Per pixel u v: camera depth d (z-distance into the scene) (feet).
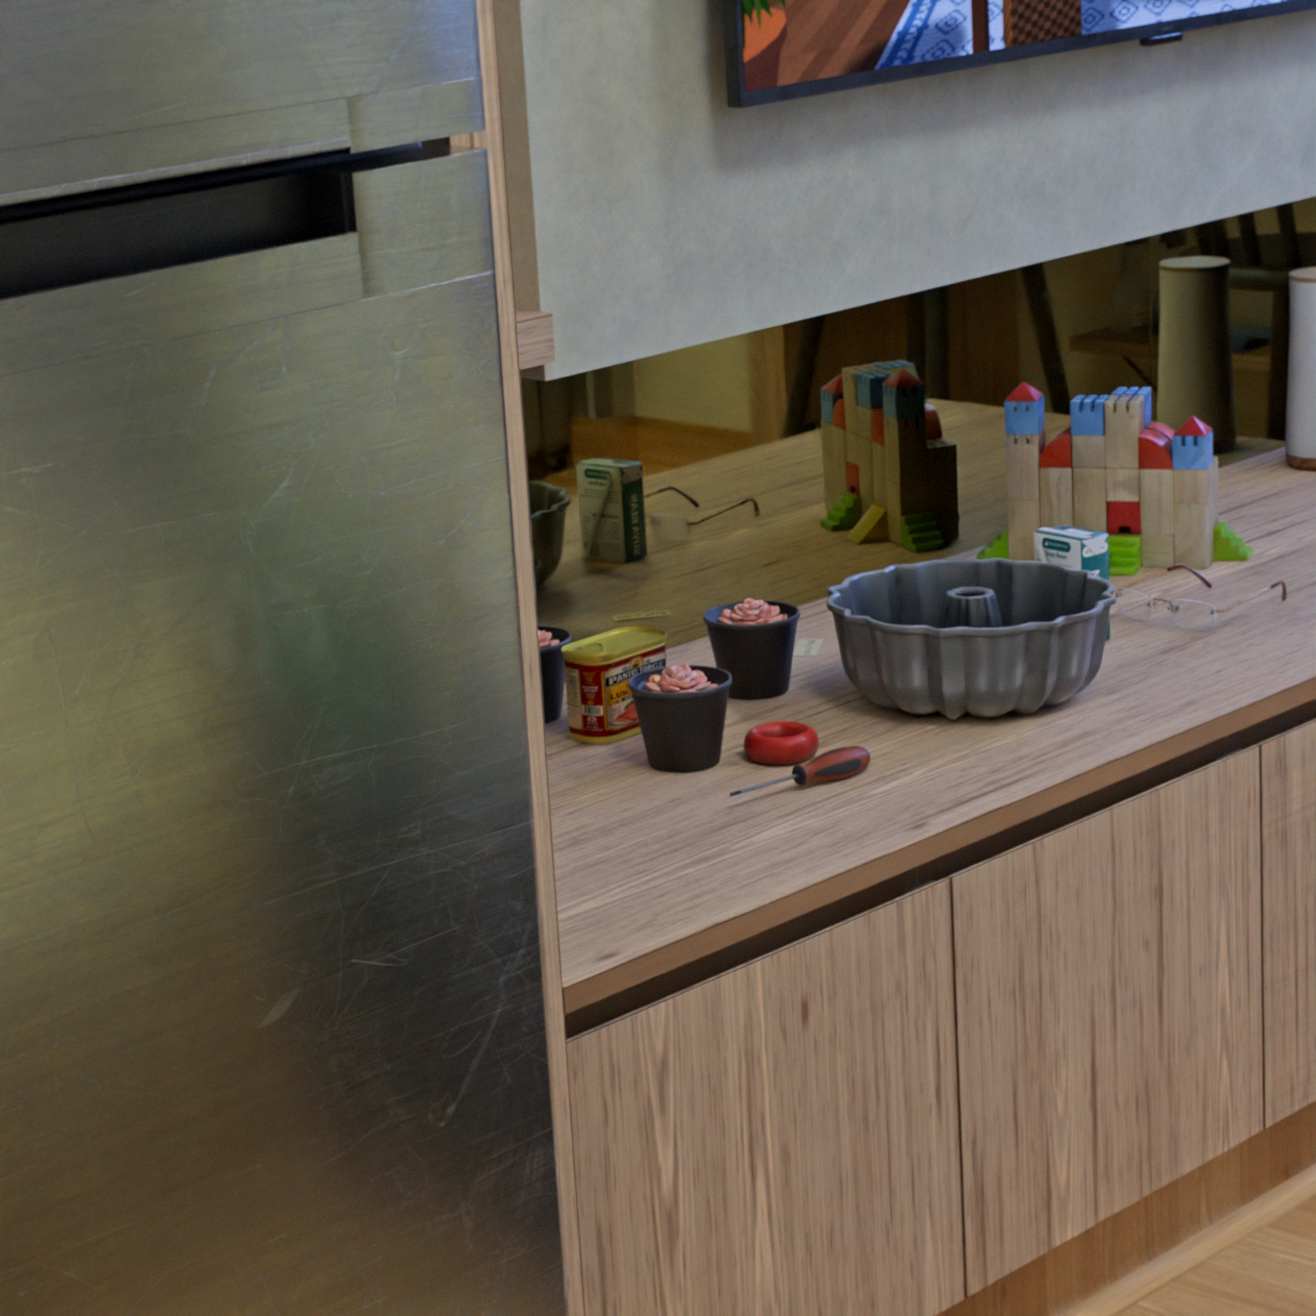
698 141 10.326
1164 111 12.014
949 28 10.769
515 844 7.350
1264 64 12.413
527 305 9.986
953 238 11.272
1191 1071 9.958
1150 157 11.994
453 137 7.316
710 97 10.335
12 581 6.268
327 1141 7.057
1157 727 9.680
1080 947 9.460
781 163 10.609
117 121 6.287
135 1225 6.709
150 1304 6.767
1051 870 9.307
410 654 7.033
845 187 10.844
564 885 8.646
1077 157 11.692
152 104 6.340
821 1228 8.808
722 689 9.466
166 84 6.357
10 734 6.316
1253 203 12.493
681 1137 8.356
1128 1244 10.123
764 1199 8.623
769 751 9.504
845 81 10.450
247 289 6.571
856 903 8.902
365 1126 7.132
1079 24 11.246
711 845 8.888
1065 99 11.596
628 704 9.853
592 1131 8.118
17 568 6.271
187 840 6.662
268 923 6.848
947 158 11.189
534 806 7.794
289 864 6.867
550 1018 7.936
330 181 6.771
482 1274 7.465
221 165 6.470
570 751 9.787
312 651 6.830
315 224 6.836
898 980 8.888
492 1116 7.417
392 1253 7.246
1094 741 9.584
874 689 9.887
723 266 10.488
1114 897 9.543
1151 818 9.617
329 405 6.769
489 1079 7.393
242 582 6.668
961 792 9.201
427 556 7.030
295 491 6.736
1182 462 11.334
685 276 10.372
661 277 10.297
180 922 6.679
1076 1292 9.960
